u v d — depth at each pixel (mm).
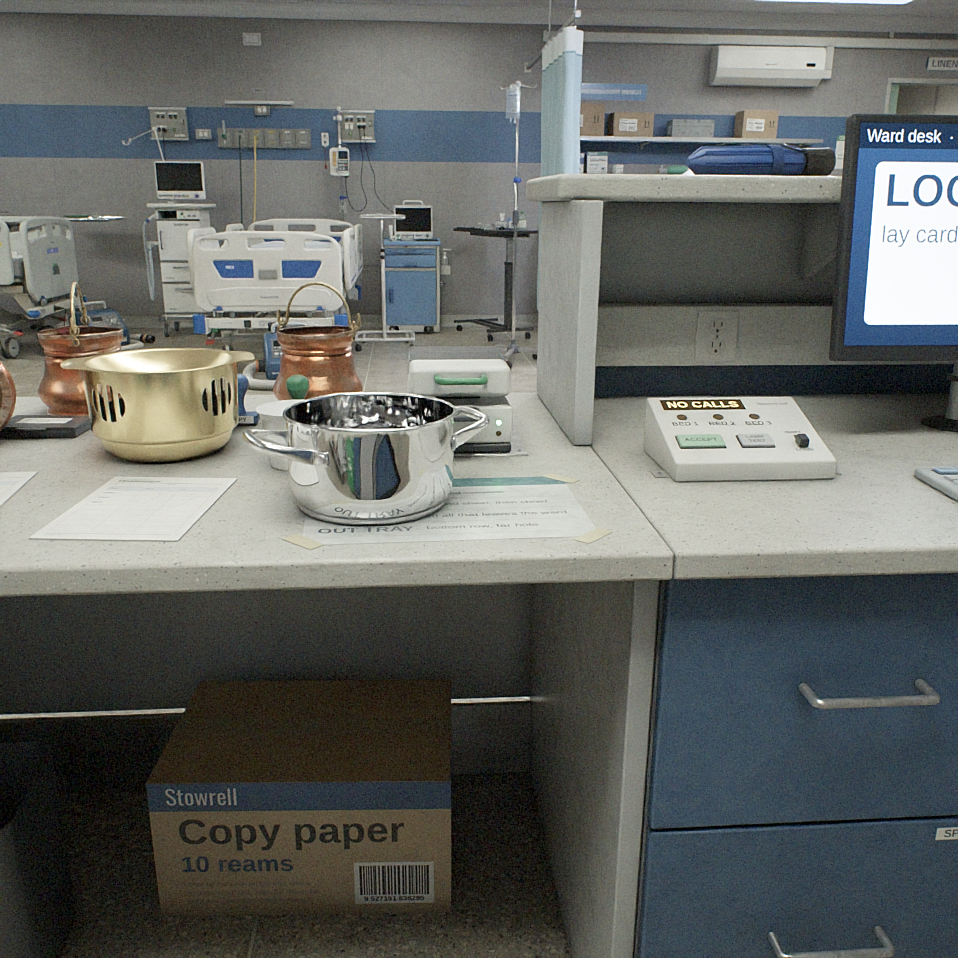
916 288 1215
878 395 1603
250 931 1374
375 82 7543
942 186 1191
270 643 1671
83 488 1052
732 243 1523
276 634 1667
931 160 1184
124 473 1111
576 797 1266
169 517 953
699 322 1505
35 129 7447
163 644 1655
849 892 1041
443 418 1028
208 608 1642
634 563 870
